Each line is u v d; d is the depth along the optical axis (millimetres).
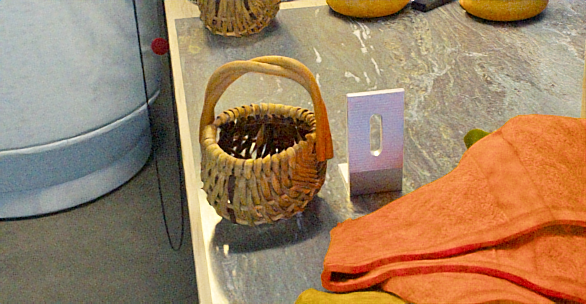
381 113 652
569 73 853
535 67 868
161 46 1289
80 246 2350
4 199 2429
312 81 611
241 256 618
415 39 941
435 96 822
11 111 2257
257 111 672
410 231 564
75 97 2309
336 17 1006
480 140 599
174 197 2541
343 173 697
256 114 675
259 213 656
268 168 612
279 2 985
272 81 865
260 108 674
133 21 2391
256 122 680
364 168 670
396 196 677
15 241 2383
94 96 2343
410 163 719
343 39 949
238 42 954
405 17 997
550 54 893
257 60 621
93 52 2297
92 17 2263
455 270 503
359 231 589
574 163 570
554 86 830
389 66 884
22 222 2461
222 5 929
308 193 645
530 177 550
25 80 2230
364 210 662
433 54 905
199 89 856
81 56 2277
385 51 917
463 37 941
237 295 581
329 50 925
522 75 854
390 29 968
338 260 543
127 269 2253
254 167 611
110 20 2310
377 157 668
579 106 793
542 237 528
